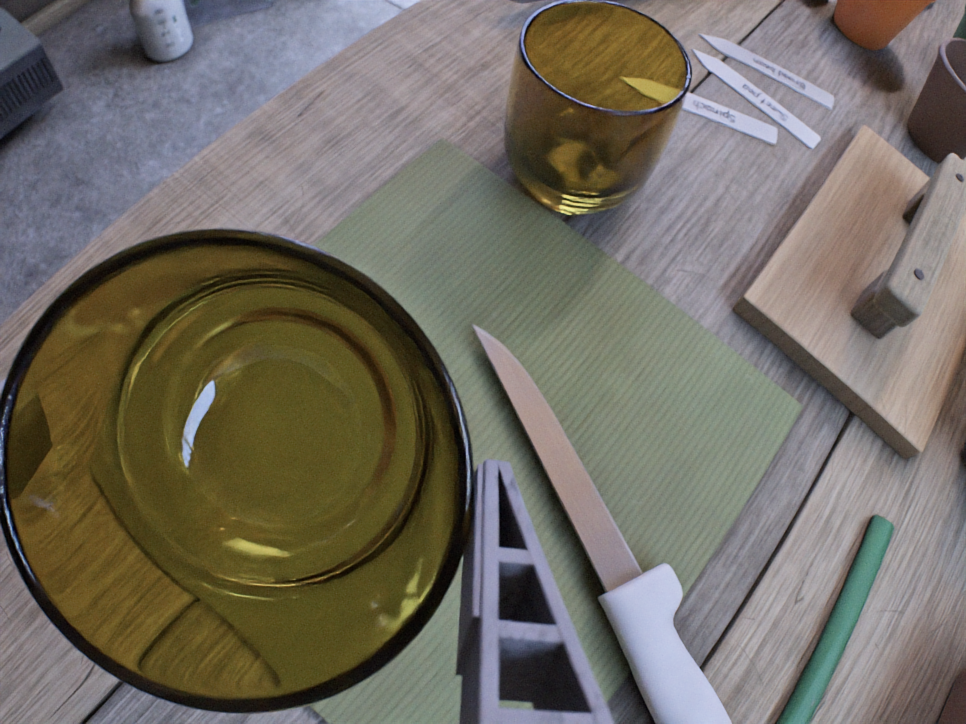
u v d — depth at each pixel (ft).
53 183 4.332
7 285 3.963
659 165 1.149
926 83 1.184
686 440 0.928
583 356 0.970
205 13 5.167
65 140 4.506
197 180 1.059
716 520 0.883
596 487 0.890
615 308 1.008
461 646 0.289
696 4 1.376
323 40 5.088
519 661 0.270
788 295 1.000
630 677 0.796
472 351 0.959
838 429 0.965
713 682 0.798
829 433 0.961
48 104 4.657
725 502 0.894
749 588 0.855
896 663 0.814
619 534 0.834
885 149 1.175
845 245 1.056
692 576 0.848
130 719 0.715
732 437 0.936
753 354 1.006
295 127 1.120
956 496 0.931
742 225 1.111
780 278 1.012
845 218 1.082
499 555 0.296
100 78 4.797
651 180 1.132
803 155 1.202
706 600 0.844
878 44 1.368
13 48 3.898
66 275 0.966
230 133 1.105
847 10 1.346
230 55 4.960
